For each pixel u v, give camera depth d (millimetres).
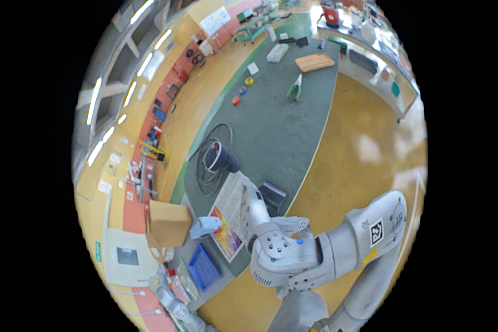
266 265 82
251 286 888
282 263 81
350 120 879
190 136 2455
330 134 996
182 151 2483
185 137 2612
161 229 422
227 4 2666
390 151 436
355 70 712
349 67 771
